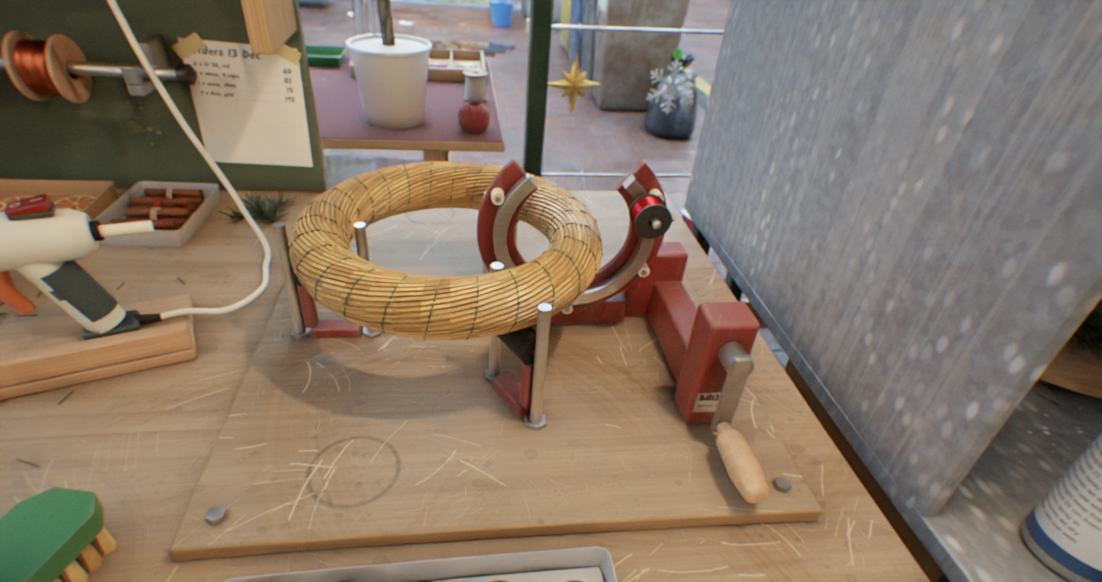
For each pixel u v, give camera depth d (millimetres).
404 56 1129
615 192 1025
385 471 501
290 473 495
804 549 482
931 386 501
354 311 483
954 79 477
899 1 535
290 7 792
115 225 578
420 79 1185
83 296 586
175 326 602
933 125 497
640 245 617
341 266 493
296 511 466
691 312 629
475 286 479
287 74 855
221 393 585
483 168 675
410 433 537
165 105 864
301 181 946
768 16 751
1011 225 430
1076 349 664
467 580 439
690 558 469
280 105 878
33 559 394
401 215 911
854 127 591
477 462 514
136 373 602
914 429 520
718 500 496
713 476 517
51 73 730
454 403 570
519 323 494
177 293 715
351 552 457
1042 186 410
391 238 822
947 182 483
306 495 478
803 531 495
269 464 501
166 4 795
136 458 518
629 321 695
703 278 811
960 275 471
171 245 797
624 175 1447
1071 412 635
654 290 673
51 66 728
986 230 449
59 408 560
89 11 793
